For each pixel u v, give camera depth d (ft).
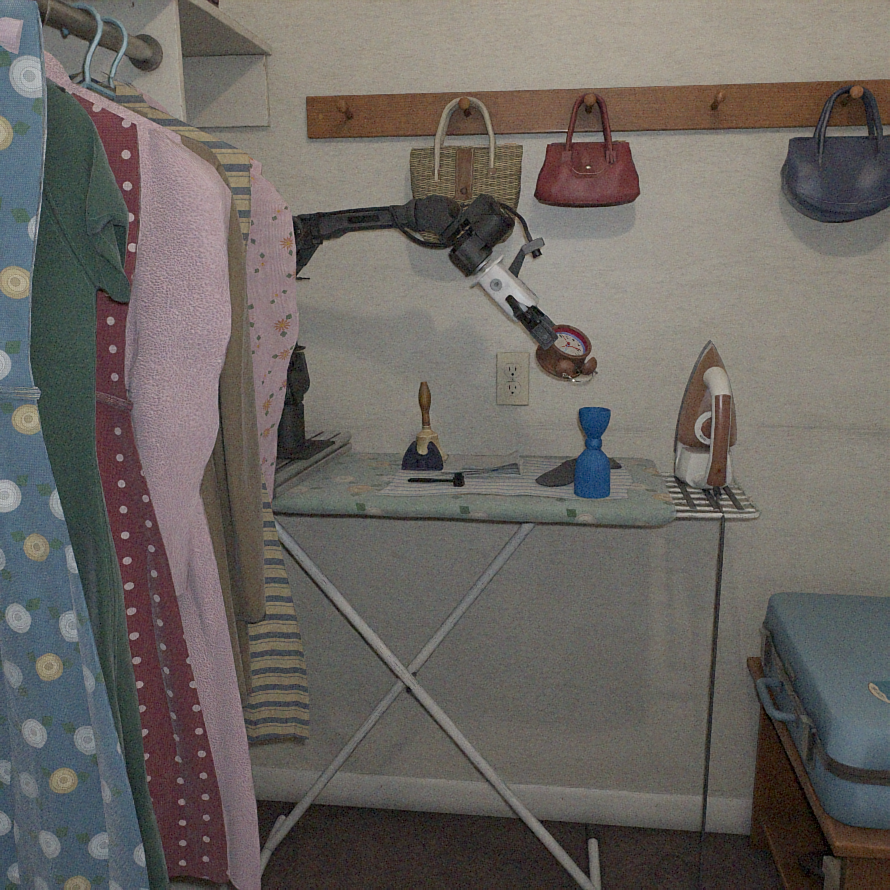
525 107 5.563
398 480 5.302
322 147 5.830
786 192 5.342
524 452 6.138
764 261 5.655
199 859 3.493
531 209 5.758
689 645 6.316
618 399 5.973
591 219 5.726
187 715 3.315
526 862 6.279
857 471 5.888
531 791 6.707
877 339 5.680
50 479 2.569
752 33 5.363
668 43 5.432
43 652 2.695
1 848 2.955
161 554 3.171
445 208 4.768
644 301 5.804
